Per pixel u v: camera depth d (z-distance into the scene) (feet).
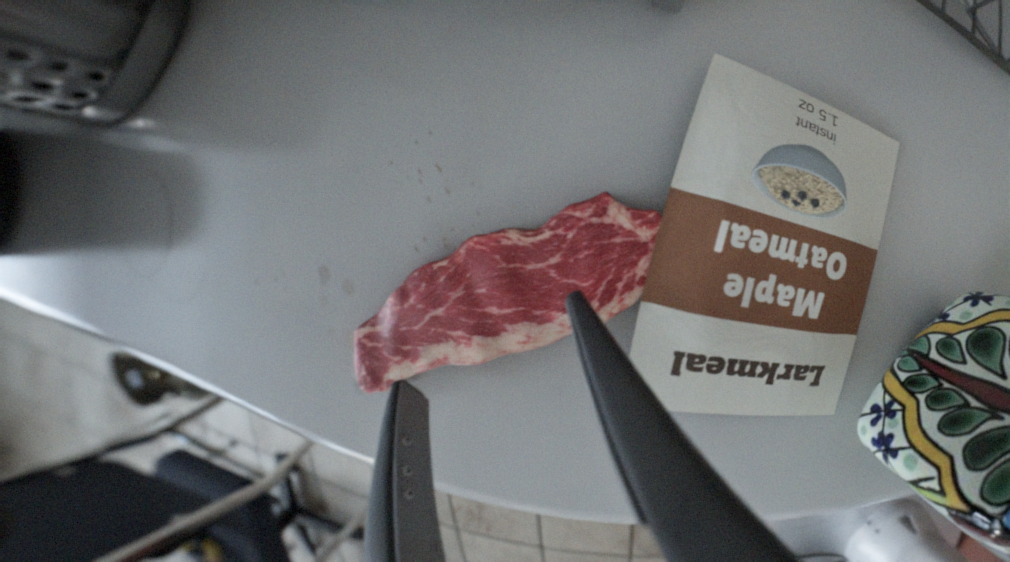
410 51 0.272
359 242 0.256
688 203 0.378
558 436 0.353
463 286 0.291
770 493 0.457
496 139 0.328
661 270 0.370
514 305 0.312
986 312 0.430
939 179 0.558
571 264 0.338
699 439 0.420
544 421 0.348
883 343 0.521
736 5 0.428
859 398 0.508
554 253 0.330
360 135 0.251
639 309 0.360
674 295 0.371
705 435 0.423
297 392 0.192
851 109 0.494
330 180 0.233
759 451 0.450
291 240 0.203
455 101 0.304
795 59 0.461
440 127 0.299
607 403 0.210
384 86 0.261
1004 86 0.636
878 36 0.513
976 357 0.384
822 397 0.472
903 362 0.467
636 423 0.199
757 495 0.450
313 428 0.197
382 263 0.271
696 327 0.377
